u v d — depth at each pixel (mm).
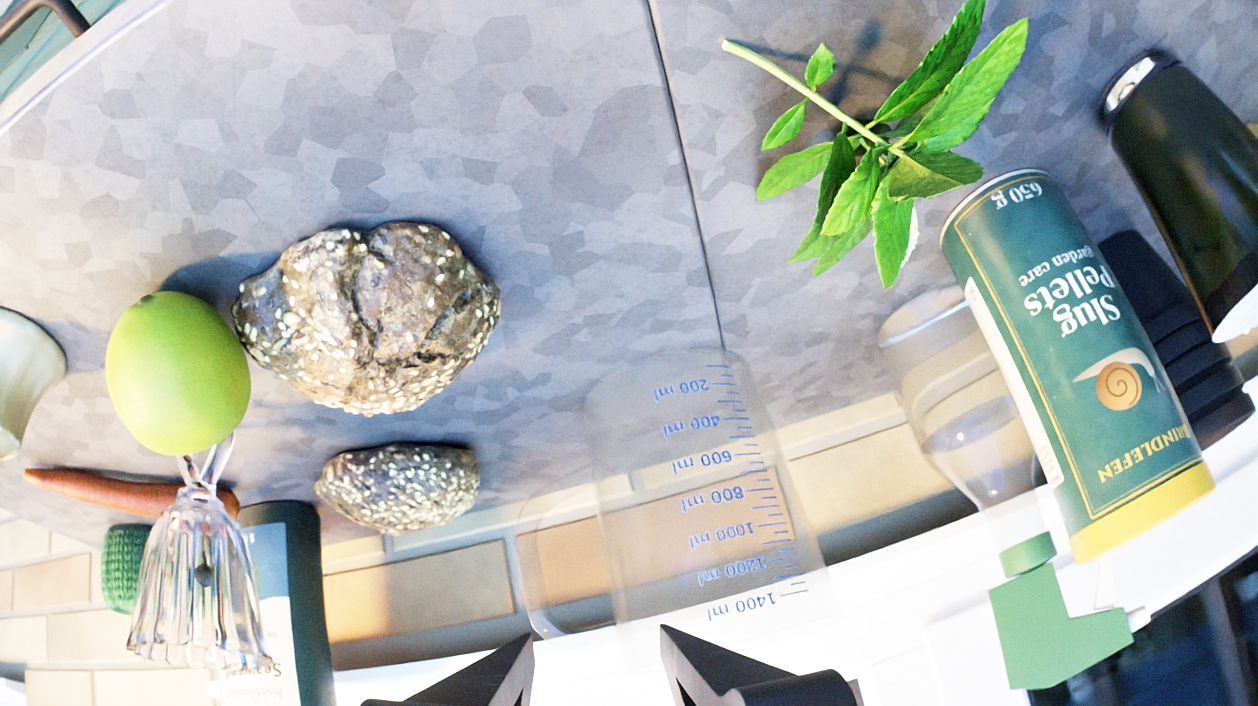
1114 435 245
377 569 559
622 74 226
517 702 152
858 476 512
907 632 489
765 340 409
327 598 554
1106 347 259
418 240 260
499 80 218
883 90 253
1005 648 322
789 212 310
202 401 238
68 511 422
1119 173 330
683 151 268
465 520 564
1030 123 282
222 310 279
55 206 199
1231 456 465
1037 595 323
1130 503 232
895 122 270
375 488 410
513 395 402
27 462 347
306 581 444
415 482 416
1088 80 260
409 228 259
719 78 236
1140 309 359
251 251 254
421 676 474
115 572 429
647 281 334
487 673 141
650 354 394
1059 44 239
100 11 244
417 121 224
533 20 200
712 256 327
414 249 260
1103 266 282
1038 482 474
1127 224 384
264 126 206
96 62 161
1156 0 217
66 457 353
